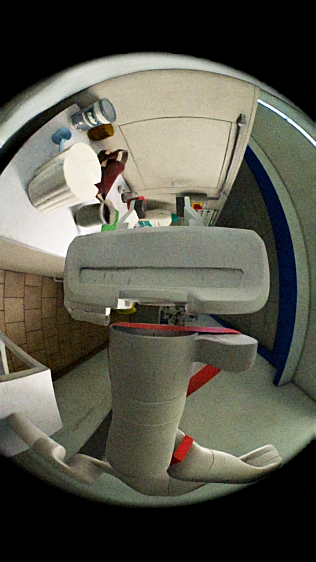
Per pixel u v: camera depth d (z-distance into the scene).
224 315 4.229
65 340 1.297
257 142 0.853
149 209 1.013
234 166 0.456
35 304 0.953
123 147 0.431
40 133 0.119
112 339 0.091
